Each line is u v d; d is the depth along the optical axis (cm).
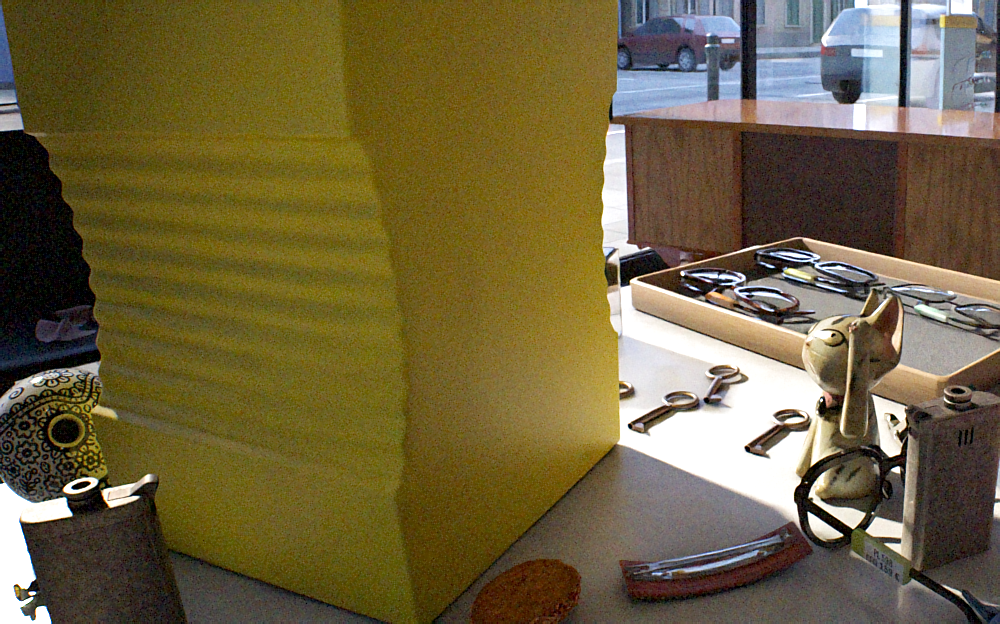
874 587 39.8
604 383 51.4
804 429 56.6
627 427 56.7
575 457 48.5
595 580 40.2
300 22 28.9
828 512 39.1
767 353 68.8
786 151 214.4
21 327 157.7
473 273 37.7
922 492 39.7
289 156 31.8
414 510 34.6
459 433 37.5
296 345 35.2
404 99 32.1
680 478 50.2
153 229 36.3
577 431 48.5
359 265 33.0
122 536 29.9
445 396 36.3
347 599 36.3
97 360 147.3
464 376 37.6
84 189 36.9
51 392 41.4
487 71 37.1
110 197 36.3
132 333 38.9
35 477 39.8
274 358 35.9
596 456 51.1
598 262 49.3
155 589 31.0
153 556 30.9
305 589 37.1
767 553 41.1
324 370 35.1
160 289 37.4
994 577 40.3
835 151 208.5
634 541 43.6
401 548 34.2
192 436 37.1
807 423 57.0
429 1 32.7
